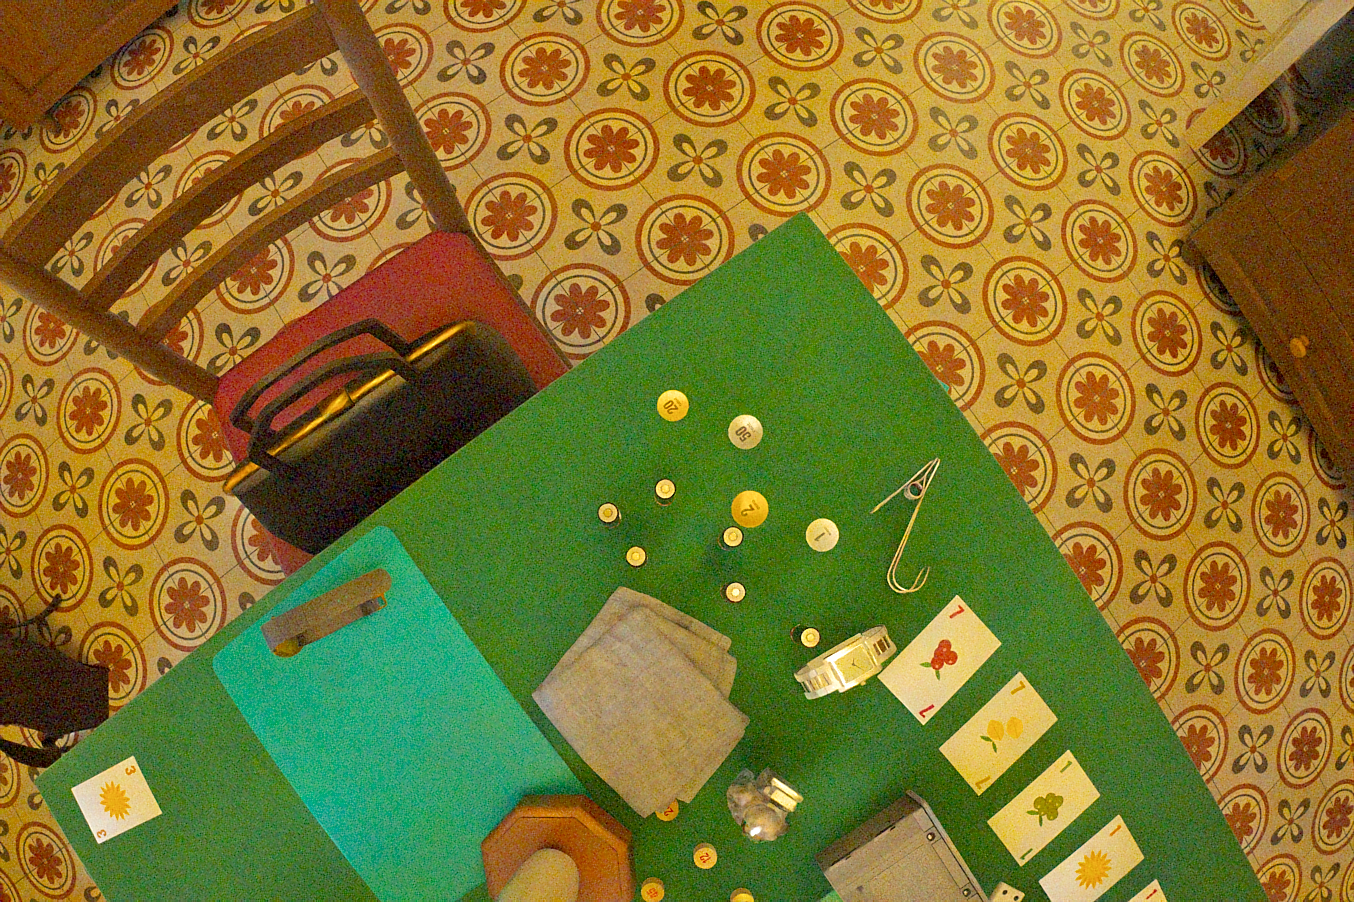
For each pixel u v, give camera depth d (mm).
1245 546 1410
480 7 1552
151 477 1414
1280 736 1355
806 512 664
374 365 674
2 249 574
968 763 635
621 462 669
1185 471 1430
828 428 674
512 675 644
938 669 646
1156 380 1454
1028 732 638
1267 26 1588
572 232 1482
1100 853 622
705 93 1524
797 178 1500
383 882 616
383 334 717
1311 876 1308
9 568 1383
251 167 729
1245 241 1271
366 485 831
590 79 1527
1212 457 1434
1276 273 1238
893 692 643
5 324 1455
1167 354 1462
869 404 677
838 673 599
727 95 1524
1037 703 642
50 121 1472
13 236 578
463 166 1500
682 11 1551
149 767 627
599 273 1471
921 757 637
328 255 1474
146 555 1393
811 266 693
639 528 662
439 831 624
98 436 1423
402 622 648
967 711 642
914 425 675
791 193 1496
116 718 632
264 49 612
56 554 1390
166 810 622
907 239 1486
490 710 639
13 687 1075
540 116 1515
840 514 664
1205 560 1406
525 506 663
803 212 700
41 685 1149
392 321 983
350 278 1468
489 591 654
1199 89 1551
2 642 1156
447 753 633
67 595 1379
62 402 1432
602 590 655
